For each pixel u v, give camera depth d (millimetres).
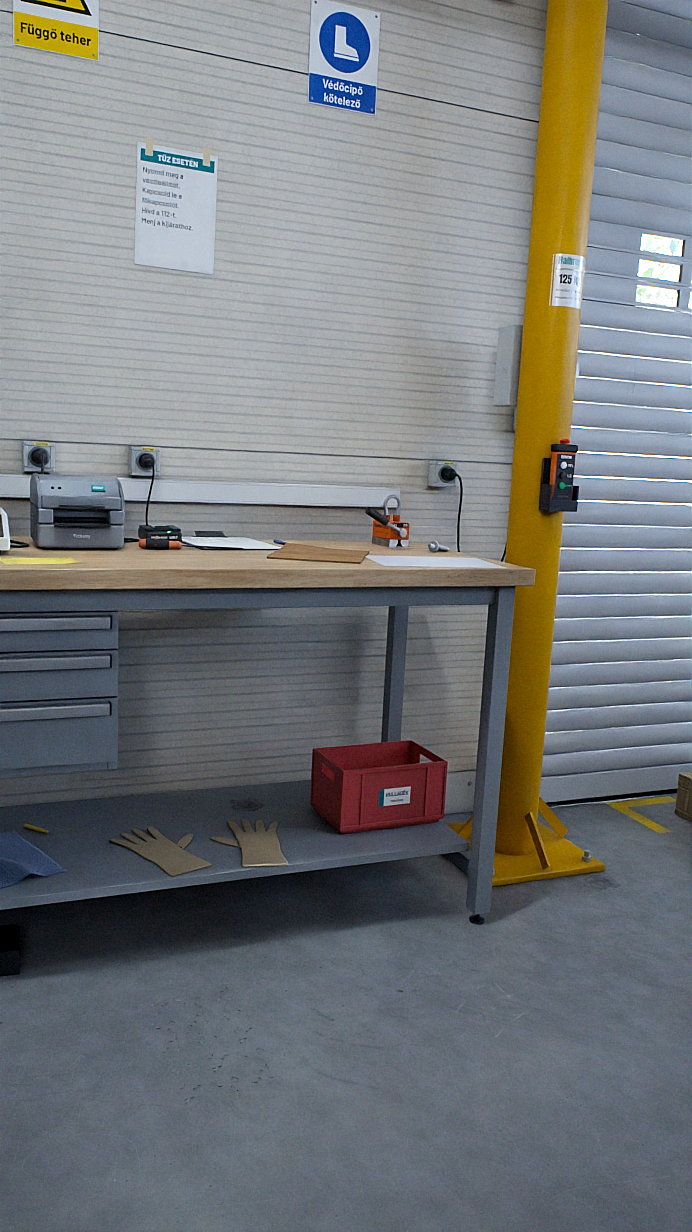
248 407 2677
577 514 3088
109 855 2236
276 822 2472
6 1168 1529
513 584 2234
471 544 3021
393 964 2202
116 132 2426
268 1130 1644
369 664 2960
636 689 3306
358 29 2605
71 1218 1437
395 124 2693
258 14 2505
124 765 2724
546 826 3089
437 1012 2019
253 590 2045
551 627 2713
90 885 2080
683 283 3089
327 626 2884
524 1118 1705
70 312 2459
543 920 2450
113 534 2200
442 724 3098
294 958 2207
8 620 1857
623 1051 1915
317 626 2872
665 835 3062
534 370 2580
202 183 2524
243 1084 1760
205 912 2406
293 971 2152
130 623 2659
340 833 2433
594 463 3078
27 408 2461
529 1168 1584
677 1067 1872
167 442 2610
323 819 2521
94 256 2458
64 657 1911
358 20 2601
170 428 2607
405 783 2469
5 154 2341
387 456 2861
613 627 3222
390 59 2655
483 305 2892
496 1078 1812
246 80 2522
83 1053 1827
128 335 2523
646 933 2408
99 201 2440
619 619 3232
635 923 2458
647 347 3077
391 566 2161
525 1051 1900
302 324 2694
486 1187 1538
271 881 2598
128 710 2701
